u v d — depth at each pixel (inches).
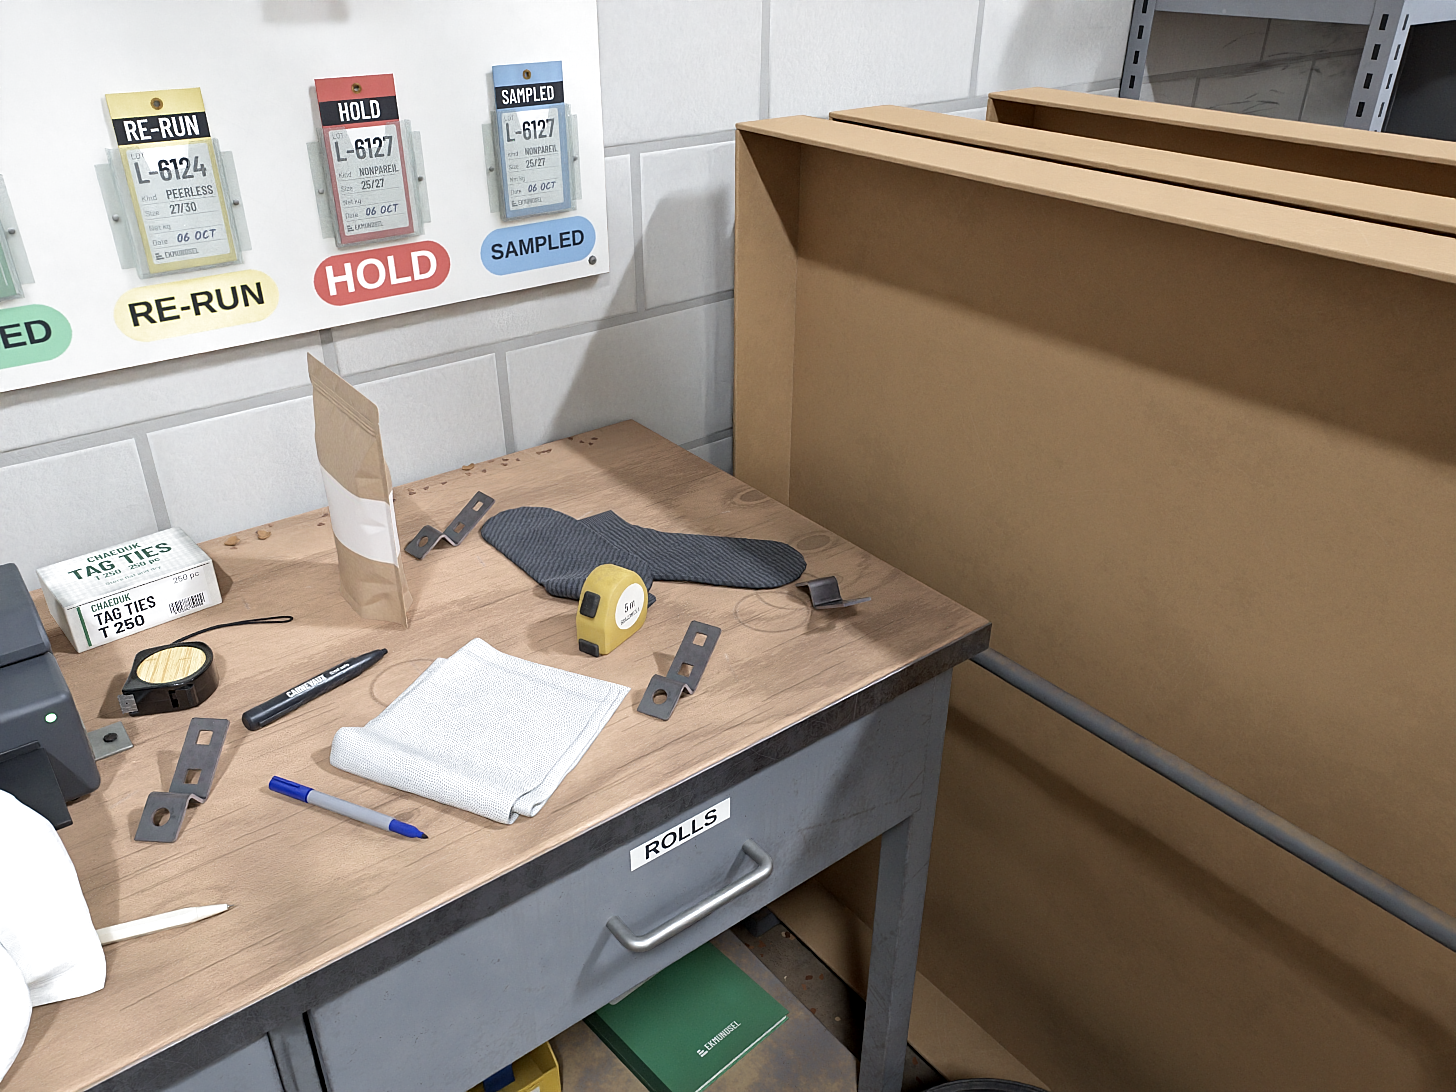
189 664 37.85
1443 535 37.63
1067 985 59.36
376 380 50.46
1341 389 38.83
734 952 64.77
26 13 37.15
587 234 53.45
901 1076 55.59
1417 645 39.41
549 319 54.76
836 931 72.74
